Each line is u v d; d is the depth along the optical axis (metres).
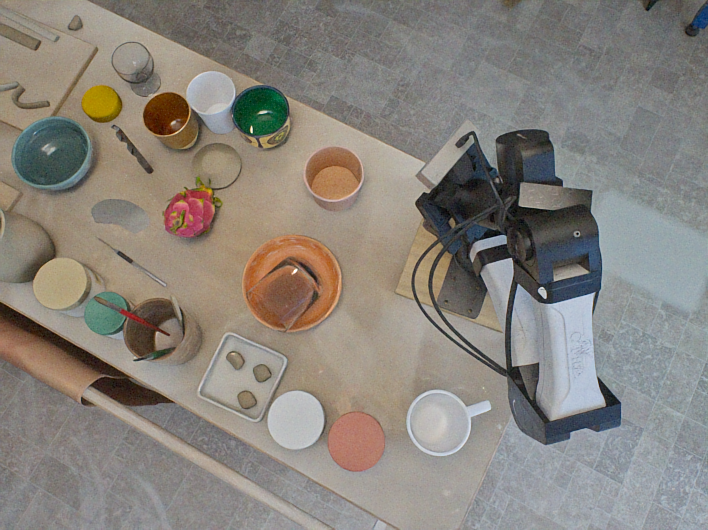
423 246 0.981
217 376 0.937
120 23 1.112
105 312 0.899
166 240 1.001
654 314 1.809
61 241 1.003
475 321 0.948
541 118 1.985
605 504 1.673
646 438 1.717
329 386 0.934
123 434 1.742
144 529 1.674
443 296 0.949
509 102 2.002
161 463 1.719
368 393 0.931
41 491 1.704
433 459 0.904
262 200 1.017
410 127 1.983
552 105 1.997
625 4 2.094
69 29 1.102
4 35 1.088
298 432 0.845
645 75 2.020
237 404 0.926
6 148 1.049
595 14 2.085
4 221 0.854
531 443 1.718
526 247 0.611
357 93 2.019
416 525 0.880
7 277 0.921
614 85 2.012
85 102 1.043
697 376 1.760
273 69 2.048
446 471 0.899
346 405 0.926
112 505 1.692
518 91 2.012
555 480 1.691
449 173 0.720
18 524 1.683
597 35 2.063
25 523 1.683
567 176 1.930
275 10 2.109
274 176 1.028
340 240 0.996
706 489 1.679
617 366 1.771
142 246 0.999
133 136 1.052
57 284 0.906
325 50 2.064
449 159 0.700
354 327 0.958
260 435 0.917
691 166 1.932
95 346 0.956
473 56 2.049
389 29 2.082
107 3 2.127
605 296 1.826
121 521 1.680
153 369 0.945
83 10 1.121
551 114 1.988
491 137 1.969
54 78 1.070
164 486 1.703
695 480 1.686
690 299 1.819
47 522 1.683
